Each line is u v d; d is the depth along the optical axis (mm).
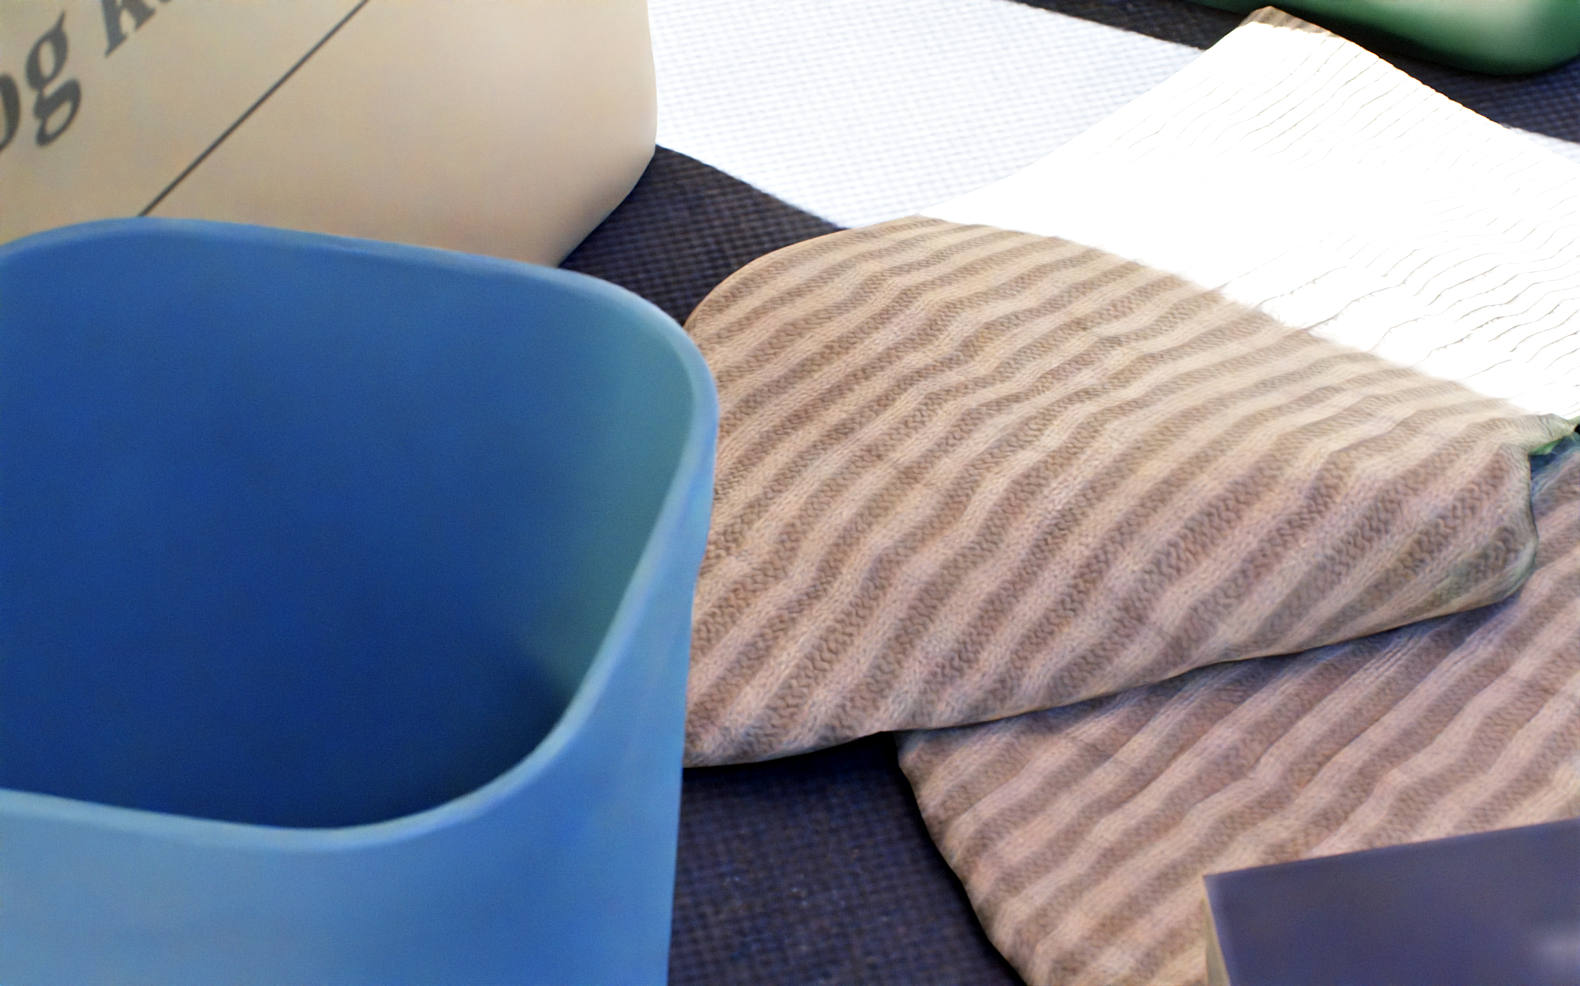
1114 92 489
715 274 461
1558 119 482
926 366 418
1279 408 405
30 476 307
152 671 322
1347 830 380
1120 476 397
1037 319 426
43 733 317
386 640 320
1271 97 479
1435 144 471
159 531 315
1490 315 433
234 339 305
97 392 307
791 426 414
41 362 304
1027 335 423
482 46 428
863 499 402
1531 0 477
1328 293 434
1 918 262
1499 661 396
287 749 328
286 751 329
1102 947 371
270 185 394
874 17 503
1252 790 385
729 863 387
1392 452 395
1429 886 309
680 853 388
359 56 404
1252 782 386
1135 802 386
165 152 375
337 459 310
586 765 259
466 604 315
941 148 480
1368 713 392
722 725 391
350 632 320
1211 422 403
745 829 390
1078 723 394
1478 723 391
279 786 331
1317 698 395
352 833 249
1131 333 425
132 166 370
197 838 250
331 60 399
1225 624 390
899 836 389
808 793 394
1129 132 475
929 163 478
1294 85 481
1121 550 391
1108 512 394
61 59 354
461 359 301
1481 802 382
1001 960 376
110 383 307
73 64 356
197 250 301
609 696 260
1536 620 400
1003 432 406
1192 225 449
